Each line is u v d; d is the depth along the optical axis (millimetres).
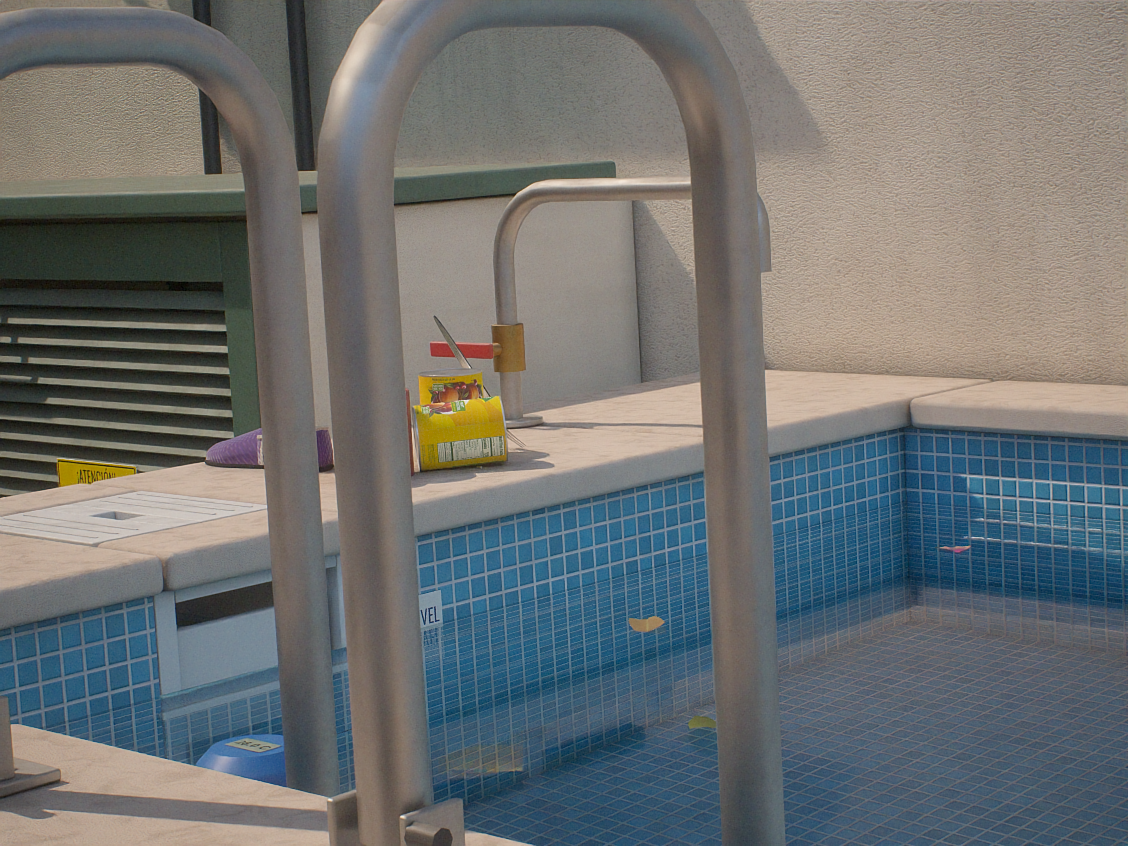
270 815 1401
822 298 3506
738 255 1355
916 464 3178
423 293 3416
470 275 3482
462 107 3968
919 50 3335
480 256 3495
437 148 4021
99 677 2263
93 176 4696
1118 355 3180
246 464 2841
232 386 3320
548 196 2994
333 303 1159
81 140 4708
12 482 3752
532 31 3837
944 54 3307
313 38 4200
